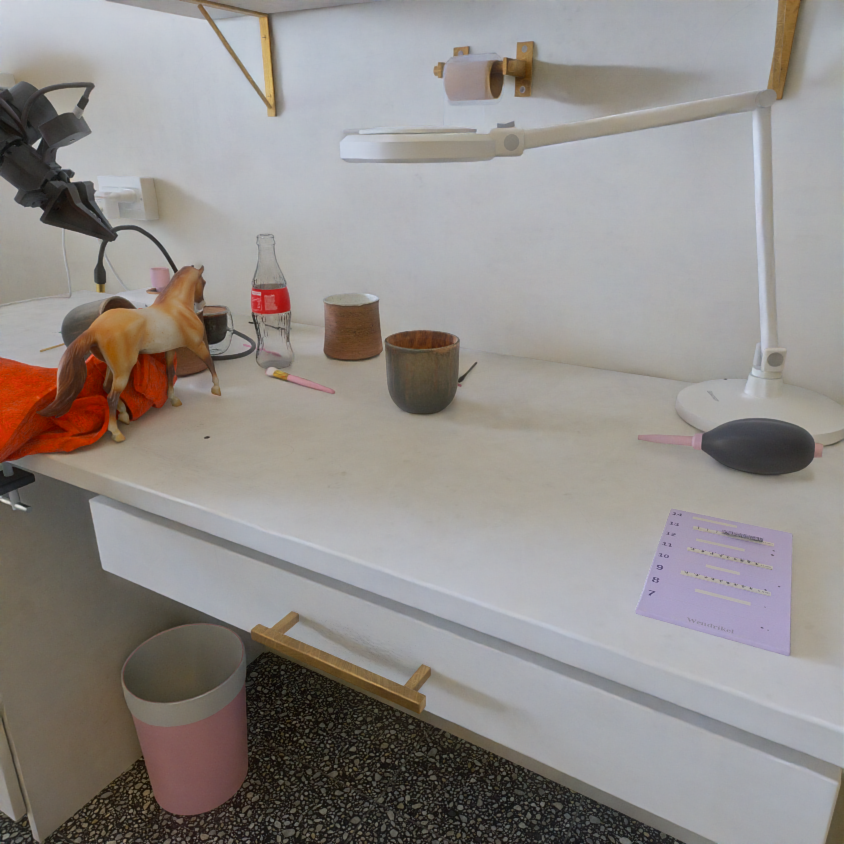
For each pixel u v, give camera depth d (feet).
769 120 2.156
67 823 3.854
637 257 2.876
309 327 3.822
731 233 2.674
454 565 1.665
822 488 2.027
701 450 2.276
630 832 3.772
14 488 2.718
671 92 2.627
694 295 2.812
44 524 3.407
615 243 2.903
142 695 3.962
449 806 3.912
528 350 3.260
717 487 2.034
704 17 2.504
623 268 2.919
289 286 3.880
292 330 3.763
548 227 3.025
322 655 1.769
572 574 1.629
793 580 1.608
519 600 1.538
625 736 1.495
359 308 3.146
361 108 3.301
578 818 3.845
